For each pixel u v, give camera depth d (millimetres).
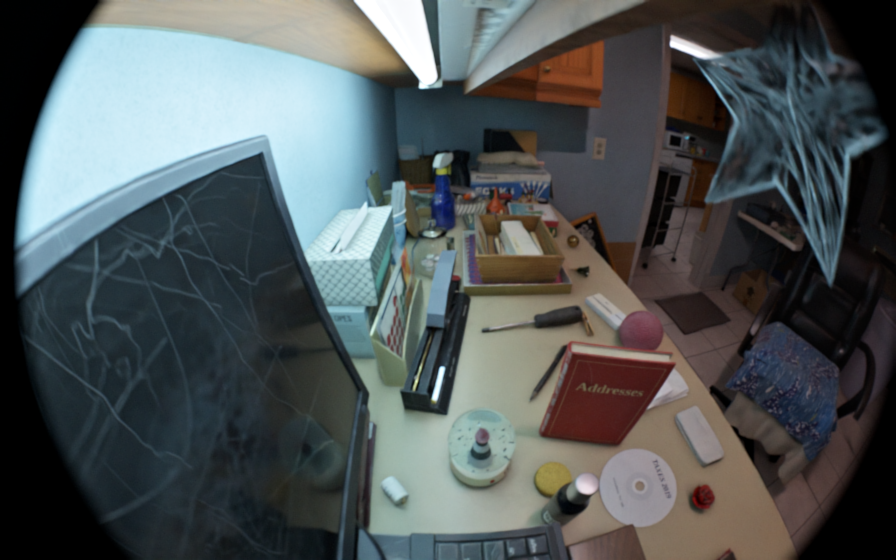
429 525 262
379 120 992
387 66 607
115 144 102
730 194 72
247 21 171
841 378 822
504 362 498
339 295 450
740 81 54
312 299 211
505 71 257
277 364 148
